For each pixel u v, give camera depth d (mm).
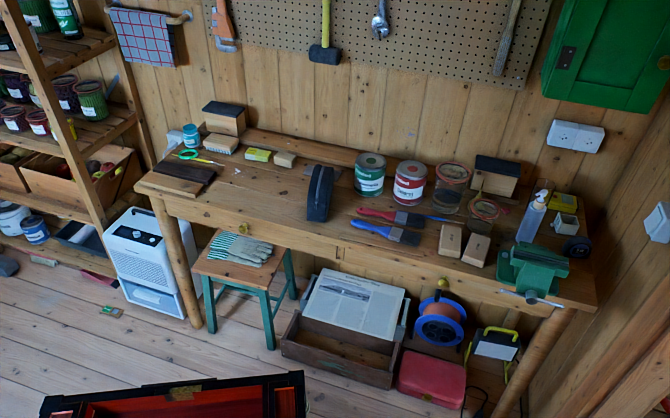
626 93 1159
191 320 2091
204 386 1172
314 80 1643
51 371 1943
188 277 1906
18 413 1806
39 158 2041
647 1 1035
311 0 1441
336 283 2175
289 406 1148
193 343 2070
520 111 1468
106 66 1924
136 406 1171
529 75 1390
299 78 1658
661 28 1058
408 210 1497
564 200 1512
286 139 1765
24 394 1865
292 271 2144
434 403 1882
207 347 2057
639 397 1194
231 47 1595
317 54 1487
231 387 1172
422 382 1868
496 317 2101
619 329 1244
